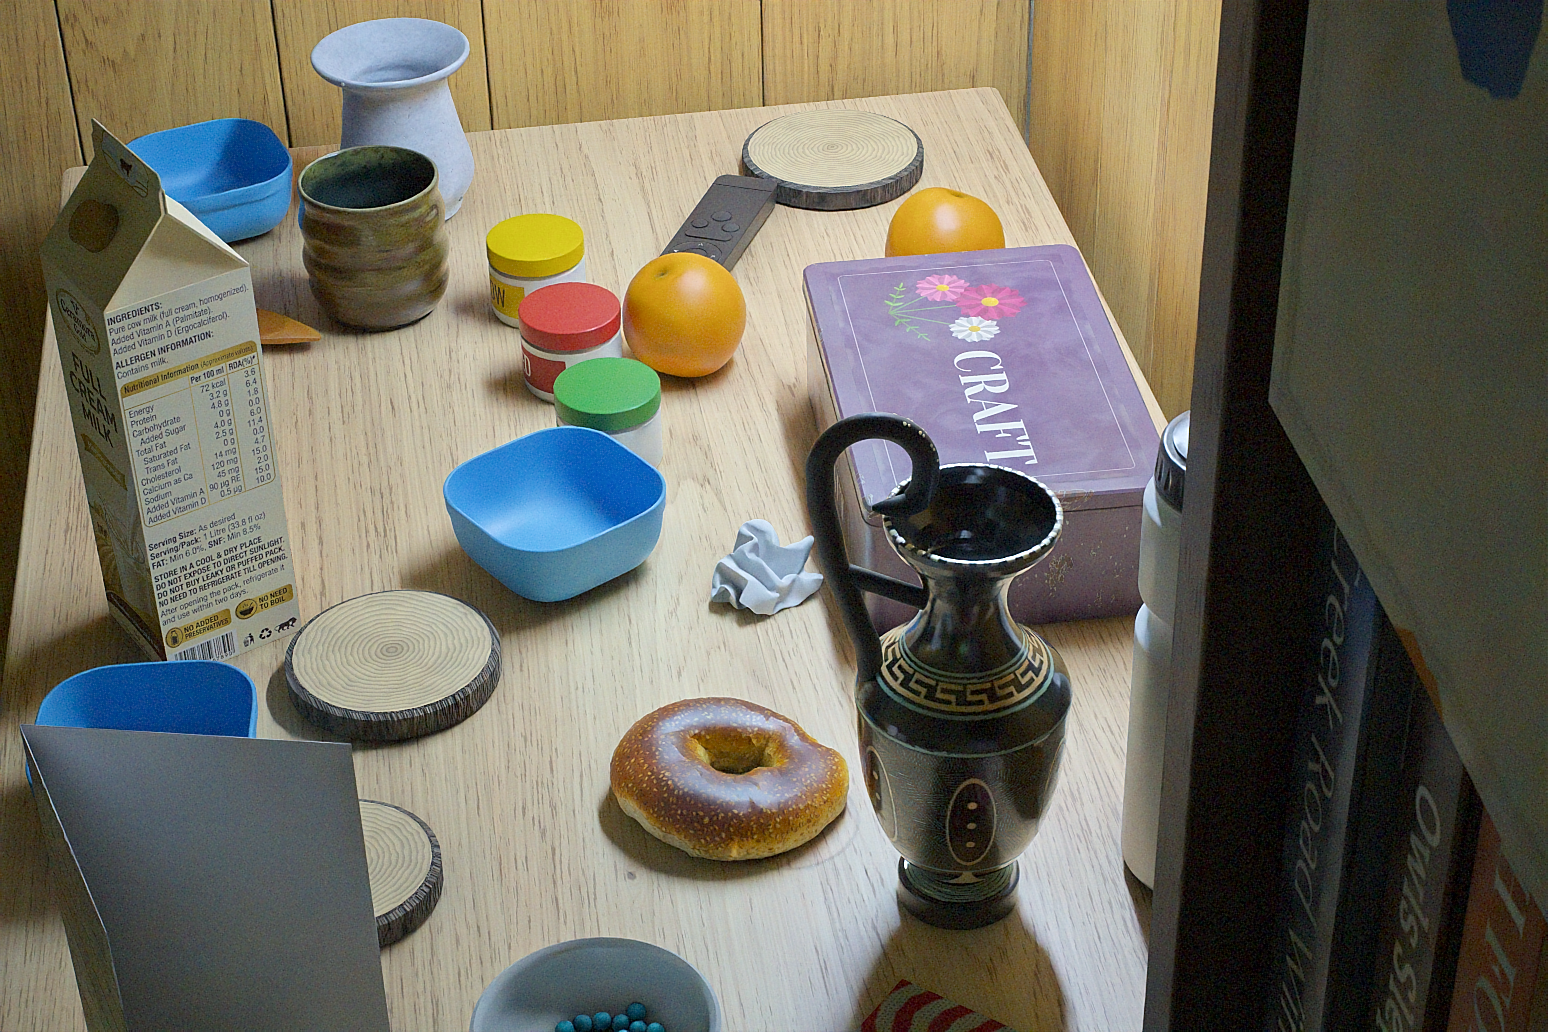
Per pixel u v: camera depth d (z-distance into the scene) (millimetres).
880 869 1225
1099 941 1184
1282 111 443
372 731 1299
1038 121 1894
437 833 1250
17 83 1791
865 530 1333
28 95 1797
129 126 1820
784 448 1506
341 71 1689
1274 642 505
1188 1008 555
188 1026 1118
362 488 1481
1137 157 1646
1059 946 1182
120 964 1102
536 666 1350
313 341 1608
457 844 1244
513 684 1339
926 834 1145
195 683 1289
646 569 1415
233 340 1274
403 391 1561
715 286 1534
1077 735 1299
